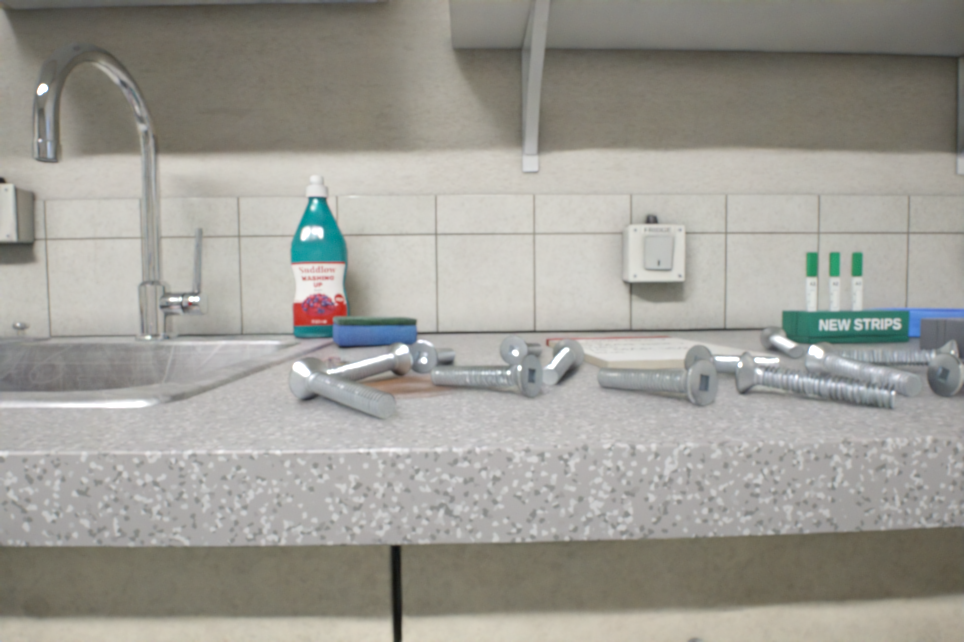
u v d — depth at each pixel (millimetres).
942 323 427
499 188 842
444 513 217
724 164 848
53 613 256
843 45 811
